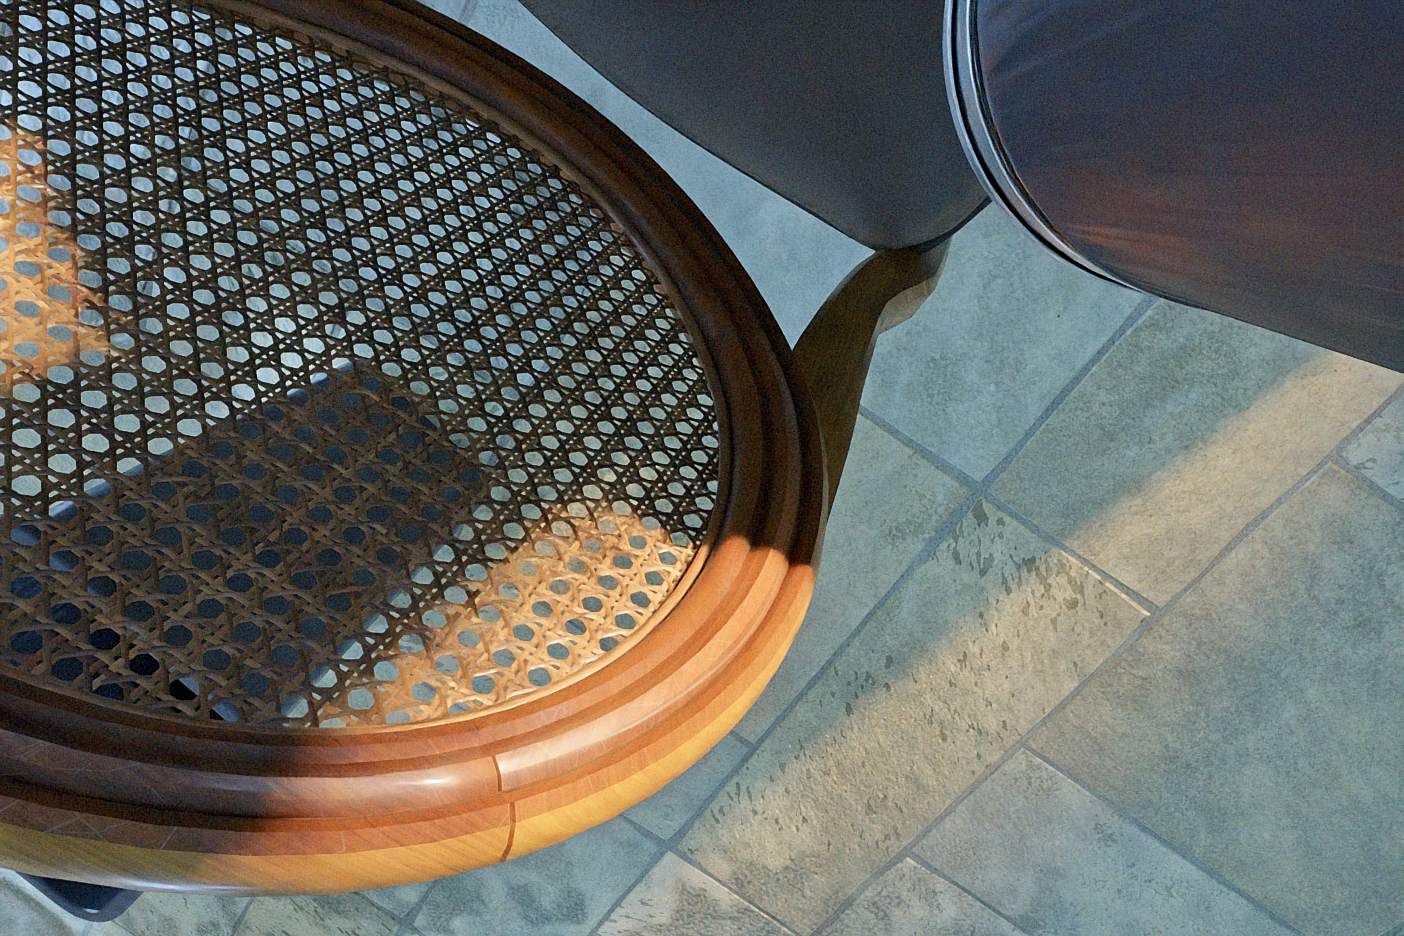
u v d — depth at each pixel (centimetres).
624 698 33.4
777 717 138.2
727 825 148.1
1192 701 121.7
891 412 116.3
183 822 25.7
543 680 145.7
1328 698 117.2
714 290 53.1
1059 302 106.9
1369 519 108.0
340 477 37.0
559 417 43.8
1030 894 139.4
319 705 30.9
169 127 43.3
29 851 24.8
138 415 34.9
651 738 32.2
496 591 36.3
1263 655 117.1
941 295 109.6
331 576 34.2
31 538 86.3
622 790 31.4
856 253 110.0
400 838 27.6
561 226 53.0
